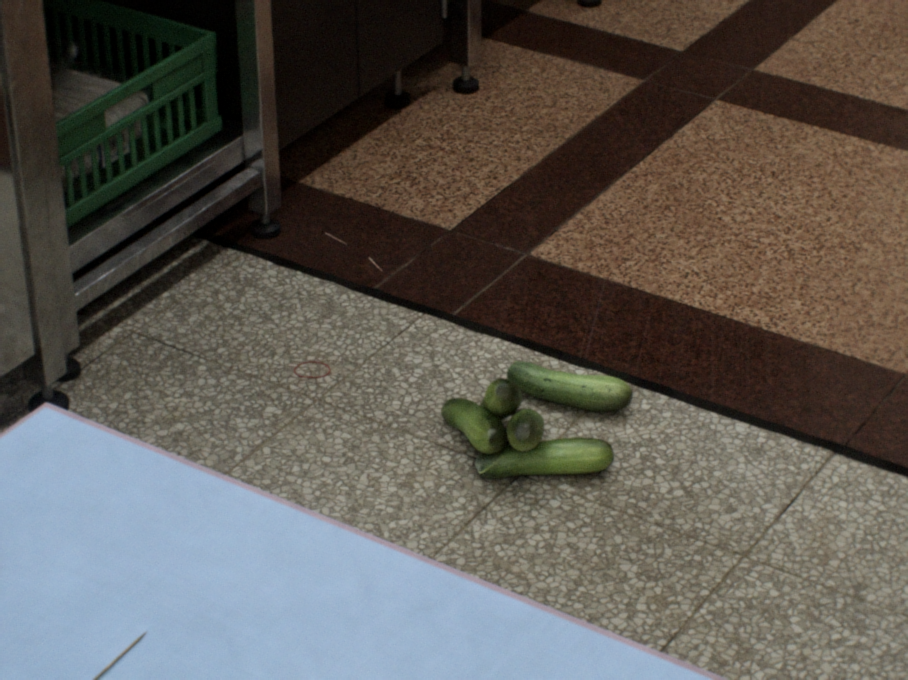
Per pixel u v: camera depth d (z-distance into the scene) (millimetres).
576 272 3256
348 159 3547
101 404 2982
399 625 1445
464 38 3679
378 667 1411
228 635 1438
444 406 2923
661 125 3636
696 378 3024
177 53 3128
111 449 1610
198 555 1507
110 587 1479
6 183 2756
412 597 1469
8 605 1465
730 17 3979
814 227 3359
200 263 3284
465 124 3644
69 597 1471
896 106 3688
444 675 1405
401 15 3530
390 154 3560
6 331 2837
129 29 3265
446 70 3809
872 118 3652
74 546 1516
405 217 3392
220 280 3244
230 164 3264
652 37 3911
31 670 1411
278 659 1418
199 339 3113
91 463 1596
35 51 2780
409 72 3804
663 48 3874
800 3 4026
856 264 3269
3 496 1564
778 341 3098
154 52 3356
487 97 3724
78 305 3008
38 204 2806
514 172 3508
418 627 1444
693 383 3014
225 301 3196
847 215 3388
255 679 1403
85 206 3049
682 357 3067
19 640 1435
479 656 1420
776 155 3548
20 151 2748
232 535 1525
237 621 1450
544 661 1415
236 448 2896
